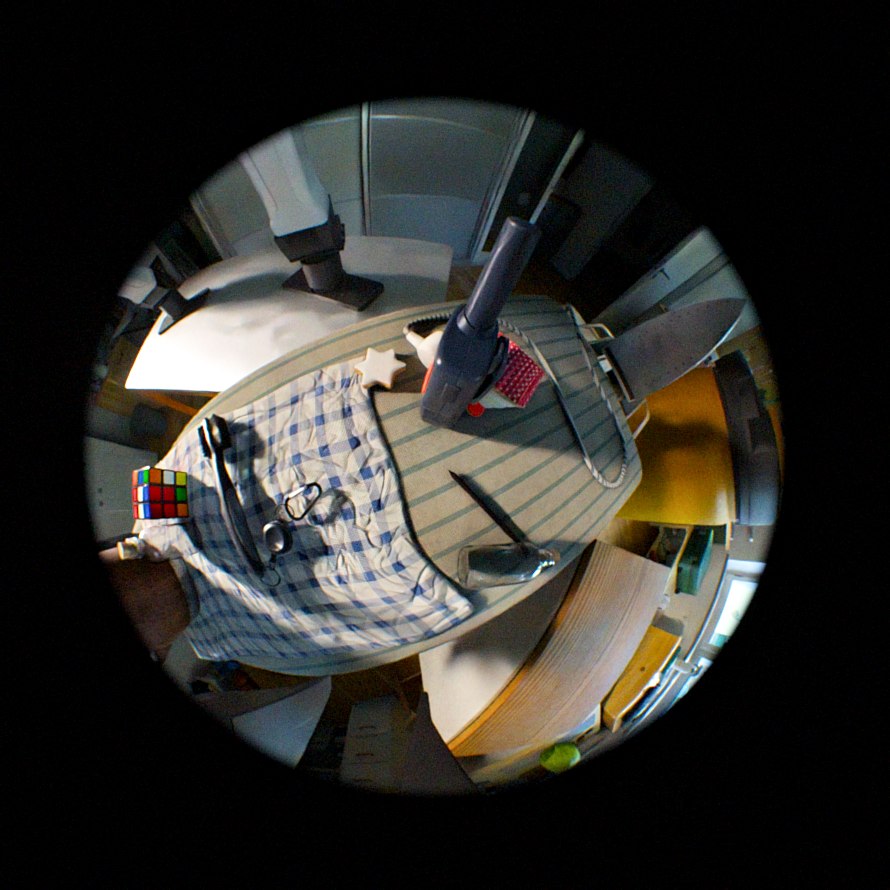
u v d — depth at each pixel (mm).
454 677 362
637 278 1614
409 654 145
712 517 367
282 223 93
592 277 1963
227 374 203
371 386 185
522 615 343
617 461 225
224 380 201
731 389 247
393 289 267
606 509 208
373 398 187
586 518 201
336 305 248
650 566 317
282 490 157
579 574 295
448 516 178
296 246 135
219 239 344
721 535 572
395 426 185
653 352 178
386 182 522
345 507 165
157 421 668
